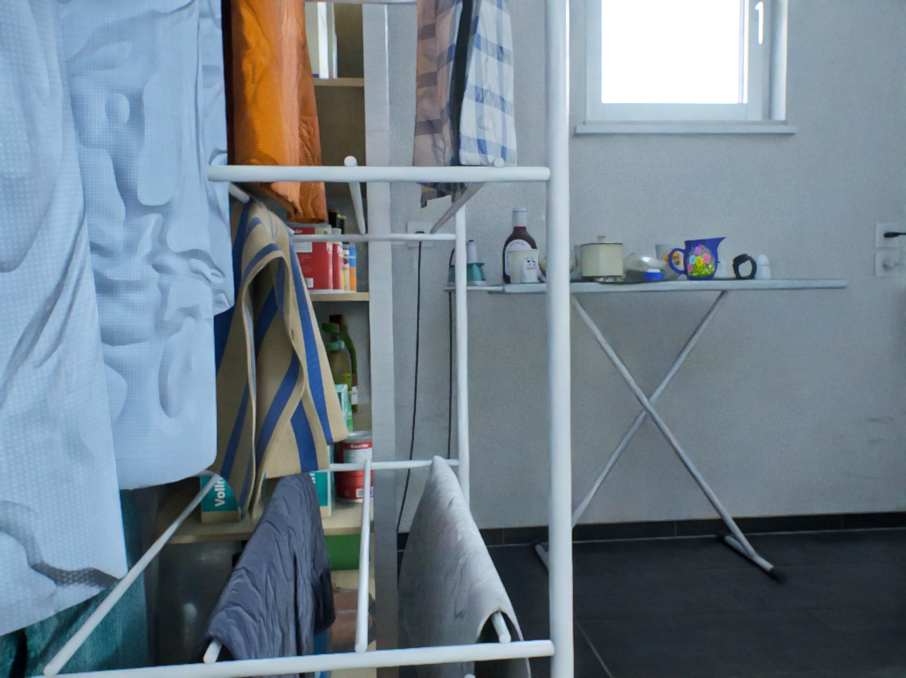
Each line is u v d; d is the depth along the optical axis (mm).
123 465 276
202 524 1192
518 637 579
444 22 633
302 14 979
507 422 2543
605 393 2573
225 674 506
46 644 649
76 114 281
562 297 514
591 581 2235
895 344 2672
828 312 2641
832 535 2629
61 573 164
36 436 156
